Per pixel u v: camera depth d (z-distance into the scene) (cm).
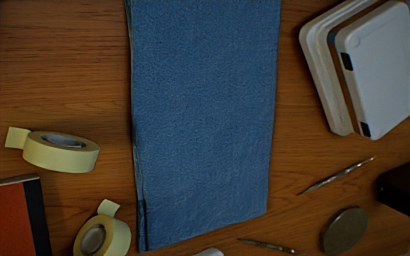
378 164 63.0
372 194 65.6
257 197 52.3
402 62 47.0
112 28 36.3
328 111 51.3
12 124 35.9
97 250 41.1
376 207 67.7
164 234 48.1
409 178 62.5
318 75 47.2
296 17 44.7
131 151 42.8
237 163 48.7
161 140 42.6
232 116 45.5
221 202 50.1
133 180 44.4
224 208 50.6
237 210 51.6
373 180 64.1
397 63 46.7
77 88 37.3
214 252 53.0
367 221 66.4
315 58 45.6
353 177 61.4
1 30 31.9
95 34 35.8
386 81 47.2
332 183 59.7
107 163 42.1
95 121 39.6
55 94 36.6
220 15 39.5
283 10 43.6
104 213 44.1
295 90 49.2
